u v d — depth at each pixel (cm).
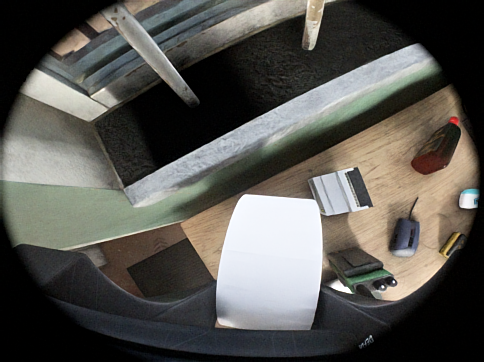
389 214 34.6
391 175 35.4
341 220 35.8
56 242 25.0
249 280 9.6
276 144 31.5
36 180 11.5
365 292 21.1
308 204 12.7
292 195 37.8
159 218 46.9
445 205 32.9
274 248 10.1
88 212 20.6
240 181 51.2
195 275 114.6
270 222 11.2
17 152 11.0
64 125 17.0
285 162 56.9
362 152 36.8
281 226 10.9
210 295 9.7
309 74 18.1
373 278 23.5
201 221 39.8
